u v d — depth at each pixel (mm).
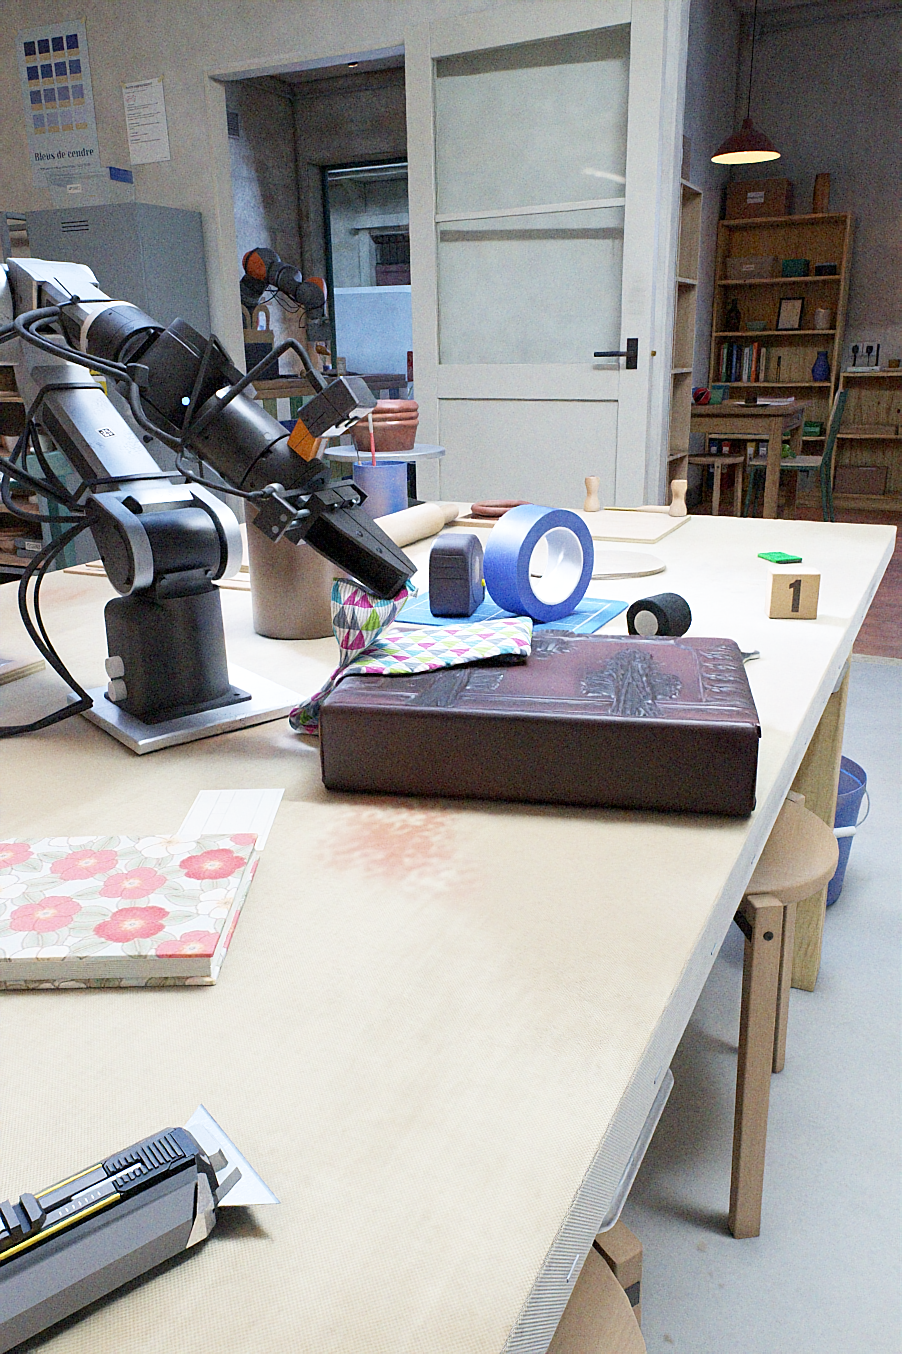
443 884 563
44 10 4285
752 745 615
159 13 4056
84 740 781
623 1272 718
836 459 6761
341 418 701
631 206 3326
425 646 758
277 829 631
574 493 3705
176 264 4126
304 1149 379
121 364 728
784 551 1440
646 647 775
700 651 757
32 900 519
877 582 1371
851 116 6369
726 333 6765
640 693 670
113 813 657
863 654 3632
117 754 753
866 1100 1506
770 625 1066
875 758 2730
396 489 1634
